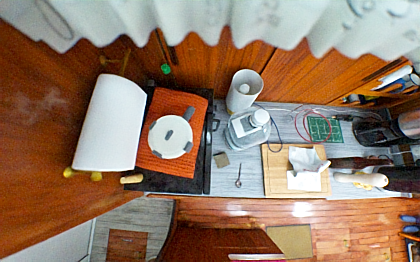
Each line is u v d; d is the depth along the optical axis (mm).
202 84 655
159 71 545
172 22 134
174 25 138
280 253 951
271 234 1342
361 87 559
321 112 755
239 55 467
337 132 719
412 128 474
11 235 159
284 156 663
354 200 1436
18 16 110
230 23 161
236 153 687
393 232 1329
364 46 141
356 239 1322
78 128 273
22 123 177
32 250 801
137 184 414
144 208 1412
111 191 382
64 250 1034
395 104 677
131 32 139
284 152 668
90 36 146
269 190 622
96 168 226
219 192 636
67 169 247
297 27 132
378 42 142
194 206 1424
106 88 262
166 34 145
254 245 1067
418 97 587
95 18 133
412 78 570
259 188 642
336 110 760
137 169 427
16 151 170
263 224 1378
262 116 373
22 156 178
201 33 156
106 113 252
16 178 170
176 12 129
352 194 632
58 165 232
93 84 306
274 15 134
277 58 452
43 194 206
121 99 273
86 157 224
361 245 1304
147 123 411
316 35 150
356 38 140
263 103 766
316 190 603
